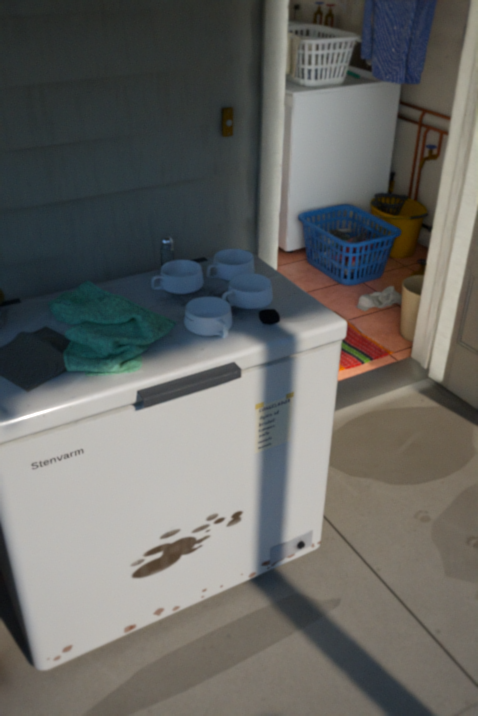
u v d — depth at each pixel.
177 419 1.642
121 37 1.765
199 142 2.010
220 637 1.974
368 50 3.543
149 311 1.741
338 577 2.154
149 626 2.001
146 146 1.937
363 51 3.579
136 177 1.960
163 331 1.680
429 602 2.081
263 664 1.905
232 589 2.112
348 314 3.532
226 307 1.748
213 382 1.589
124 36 1.768
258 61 1.973
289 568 2.181
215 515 1.872
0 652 1.927
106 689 1.840
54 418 1.464
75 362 1.550
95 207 1.949
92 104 1.808
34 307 1.805
